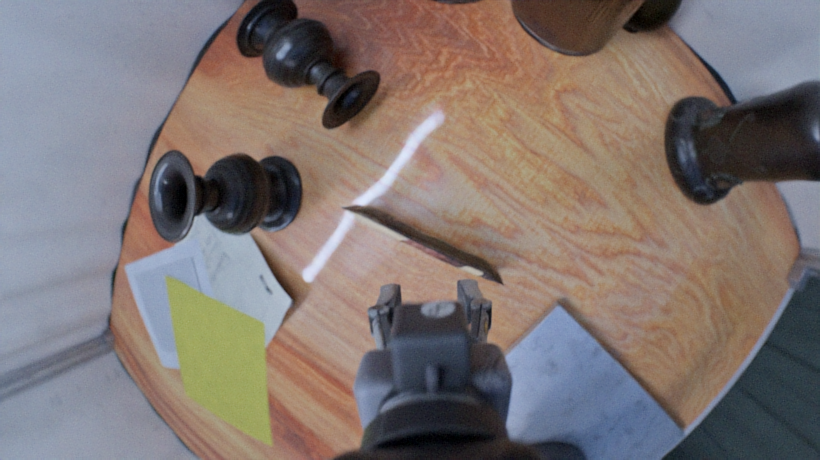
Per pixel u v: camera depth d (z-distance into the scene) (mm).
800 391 276
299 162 399
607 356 335
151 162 457
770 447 266
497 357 100
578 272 352
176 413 527
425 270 383
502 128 354
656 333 335
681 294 324
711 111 221
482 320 147
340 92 297
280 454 465
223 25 627
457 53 354
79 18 163
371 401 90
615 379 334
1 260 180
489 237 367
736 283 298
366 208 352
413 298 388
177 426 538
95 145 321
